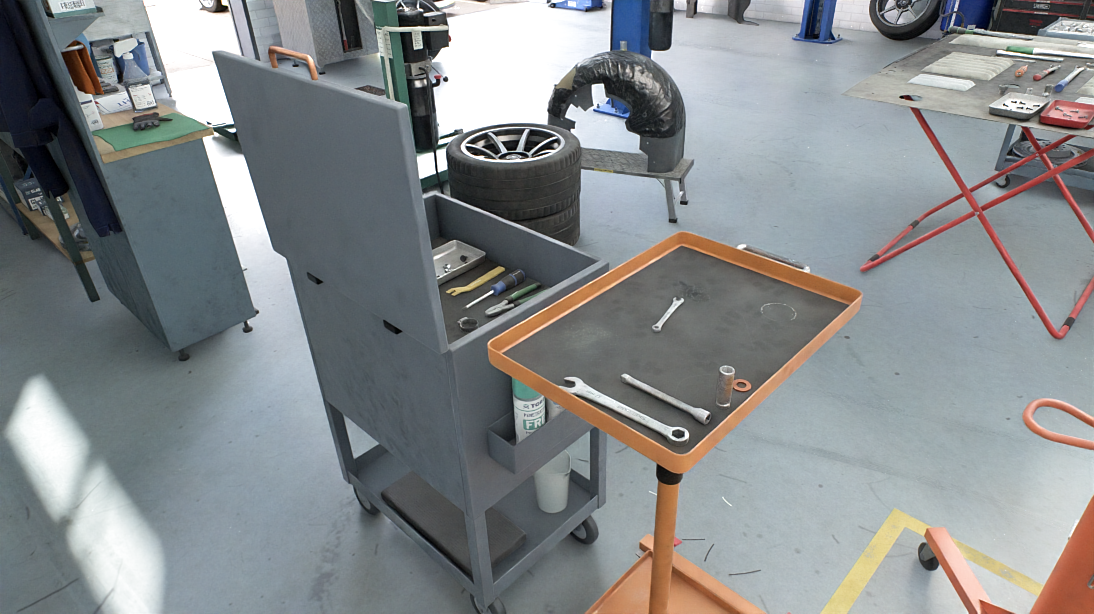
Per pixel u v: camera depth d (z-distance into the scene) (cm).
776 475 226.5
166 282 273.0
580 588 193.6
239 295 296.9
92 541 213.3
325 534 212.5
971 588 173.8
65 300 337.6
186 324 284.7
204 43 853.8
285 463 238.8
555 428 150.3
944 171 435.5
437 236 200.9
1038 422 243.1
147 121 267.7
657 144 369.5
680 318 120.8
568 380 106.4
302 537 211.9
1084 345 279.6
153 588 198.4
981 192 407.1
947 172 434.0
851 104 558.1
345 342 165.6
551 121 387.6
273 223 159.5
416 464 165.3
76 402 270.8
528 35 828.6
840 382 265.2
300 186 140.2
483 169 325.5
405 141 107.0
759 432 243.7
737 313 121.5
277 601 193.5
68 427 258.5
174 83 691.1
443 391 139.9
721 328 117.8
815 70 649.7
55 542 213.5
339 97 114.1
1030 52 309.2
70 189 296.2
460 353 132.8
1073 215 377.8
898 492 218.8
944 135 490.3
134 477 235.6
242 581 199.3
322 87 116.6
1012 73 287.6
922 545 194.8
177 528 216.4
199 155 265.2
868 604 186.5
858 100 566.5
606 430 97.1
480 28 874.8
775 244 361.3
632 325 119.5
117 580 201.1
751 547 203.2
